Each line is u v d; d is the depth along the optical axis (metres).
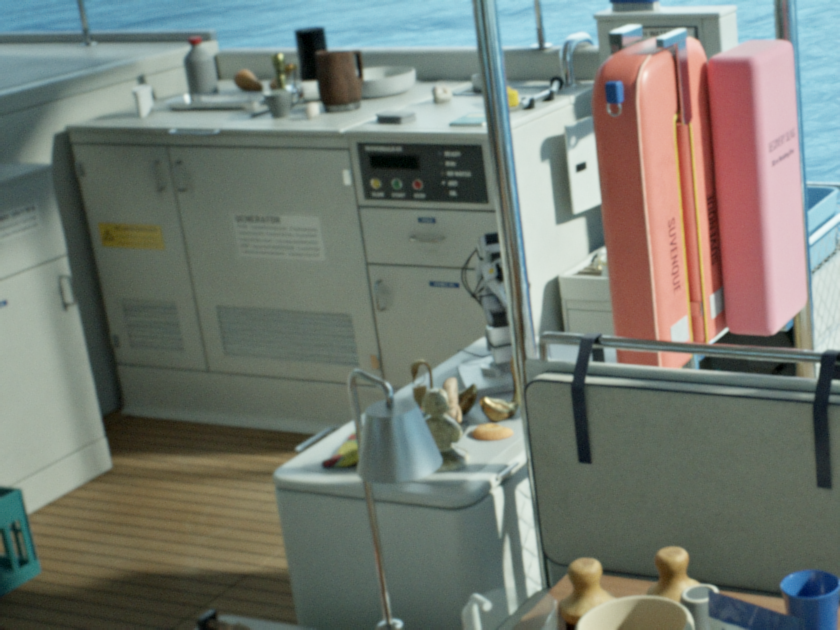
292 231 4.767
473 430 3.182
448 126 4.499
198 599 3.952
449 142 4.459
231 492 4.567
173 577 4.077
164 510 4.479
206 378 5.088
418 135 4.476
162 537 4.310
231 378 5.049
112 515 4.471
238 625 2.934
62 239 4.569
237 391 5.057
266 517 4.387
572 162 4.719
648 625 1.937
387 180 4.574
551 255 4.766
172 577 4.077
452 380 3.159
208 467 4.756
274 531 4.298
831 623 2.034
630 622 1.935
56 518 4.478
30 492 4.517
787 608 2.036
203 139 4.781
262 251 4.835
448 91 4.860
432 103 4.864
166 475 4.720
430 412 2.996
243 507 4.462
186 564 4.143
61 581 4.099
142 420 5.171
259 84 5.286
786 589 2.061
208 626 2.961
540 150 4.666
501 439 3.146
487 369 3.446
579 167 4.736
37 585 4.087
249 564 4.118
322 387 4.920
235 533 4.303
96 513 4.492
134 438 5.024
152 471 4.756
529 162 4.611
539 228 4.689
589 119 4.764
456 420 3.201
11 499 4.046
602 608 1.911
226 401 5.088
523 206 4.595
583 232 4.945
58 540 4.338
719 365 4.709
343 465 3.056
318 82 4.803
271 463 4.752
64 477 4.631
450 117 4.626
